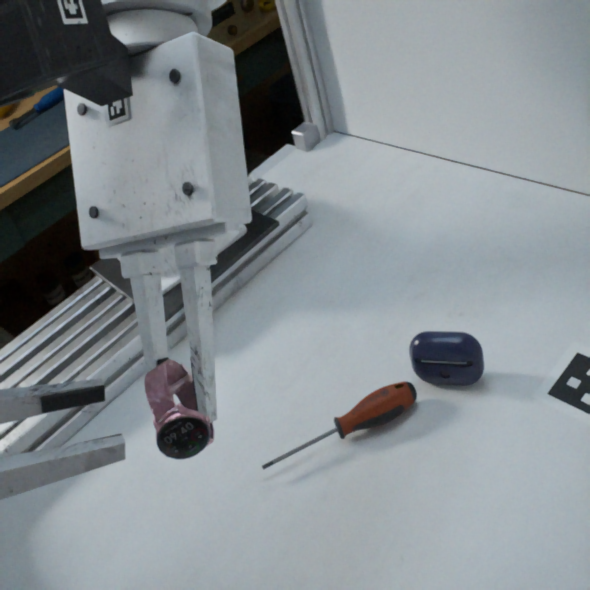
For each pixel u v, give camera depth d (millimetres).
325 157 945
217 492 571
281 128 2558
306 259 780
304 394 624
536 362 573
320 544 507
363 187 858
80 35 269
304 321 700
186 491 581
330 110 977
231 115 340
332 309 701
